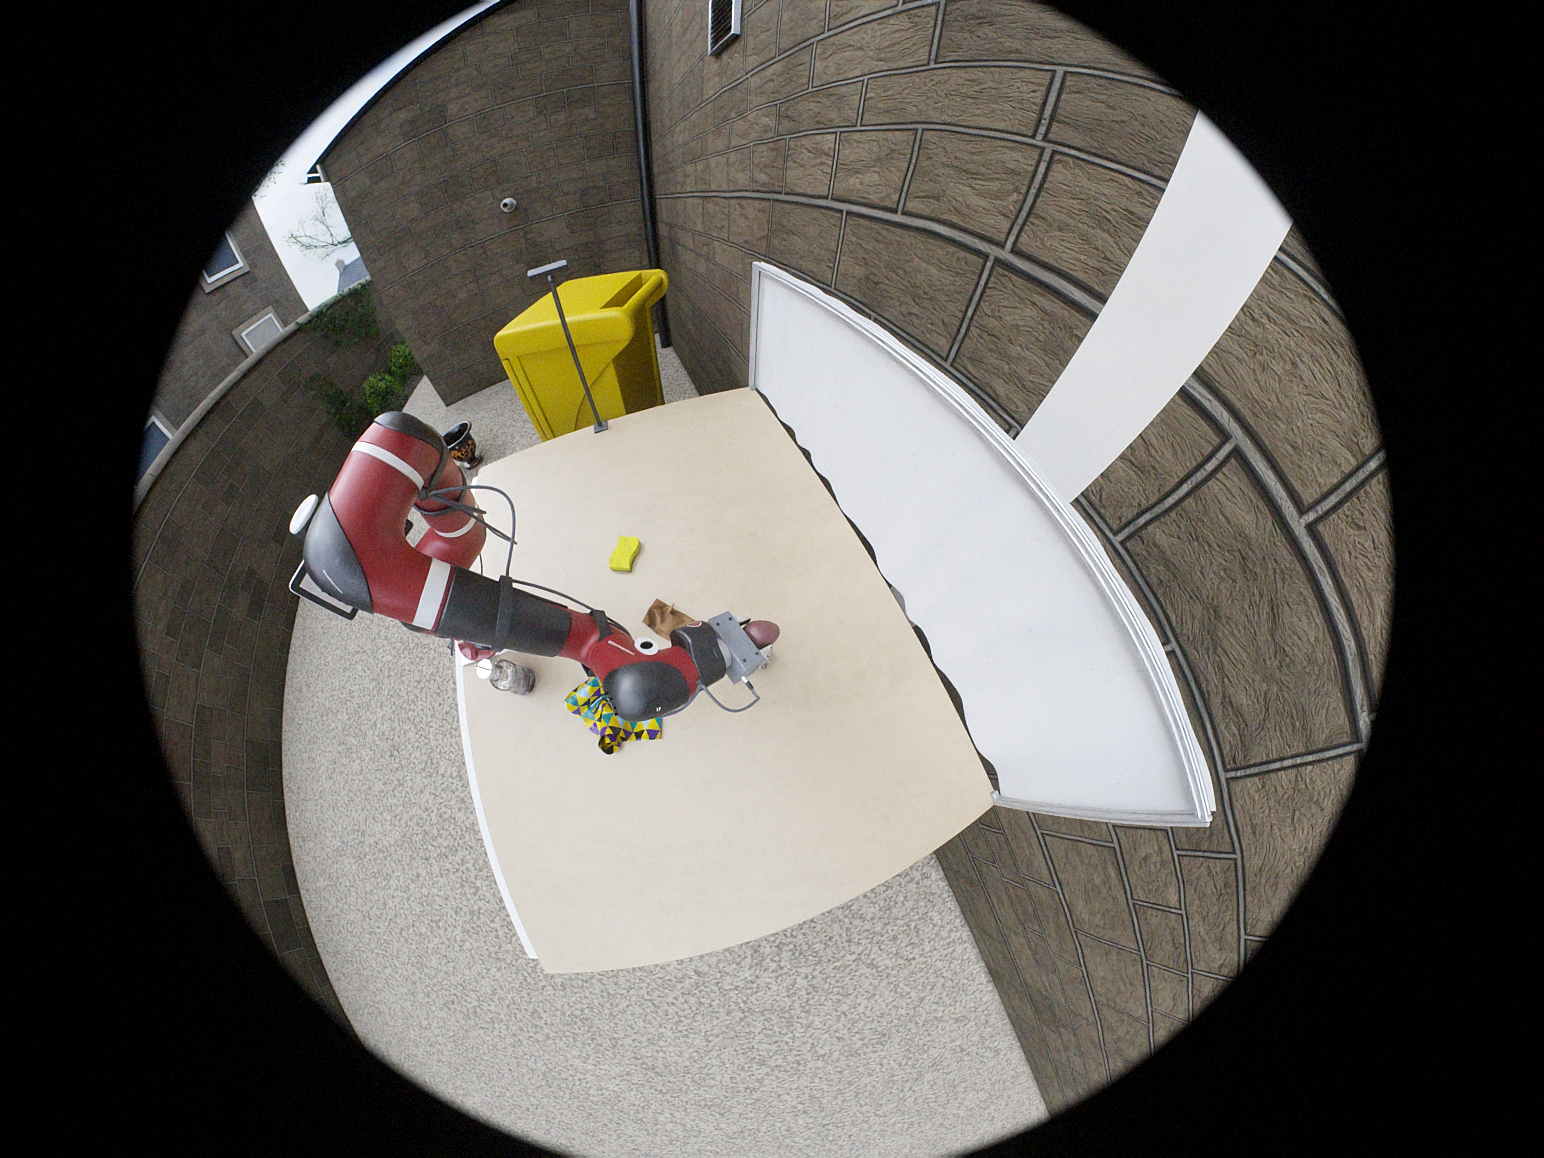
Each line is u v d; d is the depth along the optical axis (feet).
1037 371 1.227
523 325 3.256
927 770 2.215
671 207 5.193
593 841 1.816
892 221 1.475
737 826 1.989
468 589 0.996
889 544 2.874
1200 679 0.709
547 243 6.680
